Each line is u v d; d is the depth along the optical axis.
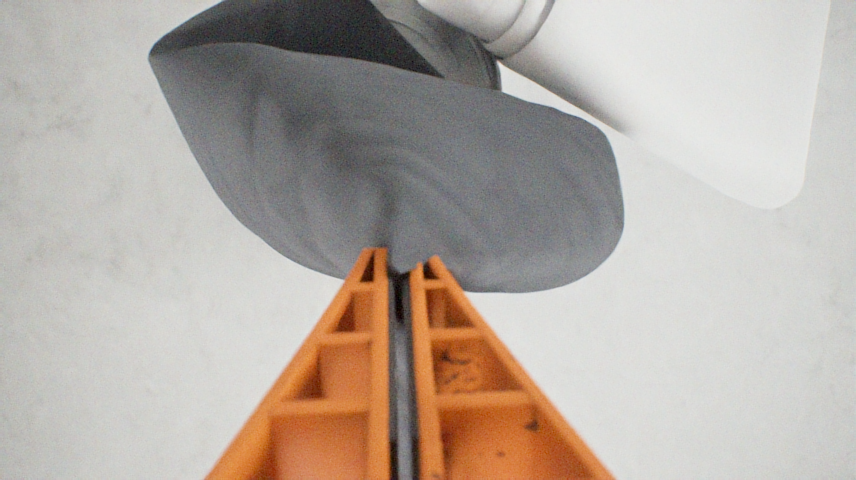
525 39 0.155
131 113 0.268
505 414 0.080
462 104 0.151
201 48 0.155
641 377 0.287
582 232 0.158
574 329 0.284
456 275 0.124
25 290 0.266
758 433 0.292
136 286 0.270
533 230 0.141
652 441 0.288
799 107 0.200
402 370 0.131
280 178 0.138
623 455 0.287
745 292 0.289
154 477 0.272
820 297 0.292
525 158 0.150
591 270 0.176
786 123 0.198
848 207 0.292
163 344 0.271
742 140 0.189
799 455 0.293
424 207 0.119
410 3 0.178
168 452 0.272
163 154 0.269
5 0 0.263
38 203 0.266
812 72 0.203
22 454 0.268
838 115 0.291
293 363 0.087
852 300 0.293
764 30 0.195
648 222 0.285
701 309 0.288
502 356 0.088
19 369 0.267
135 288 0.270
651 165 0.285
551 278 0.165
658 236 0.286
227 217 0.272
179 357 0.272
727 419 0.290
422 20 0.177
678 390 0.288
